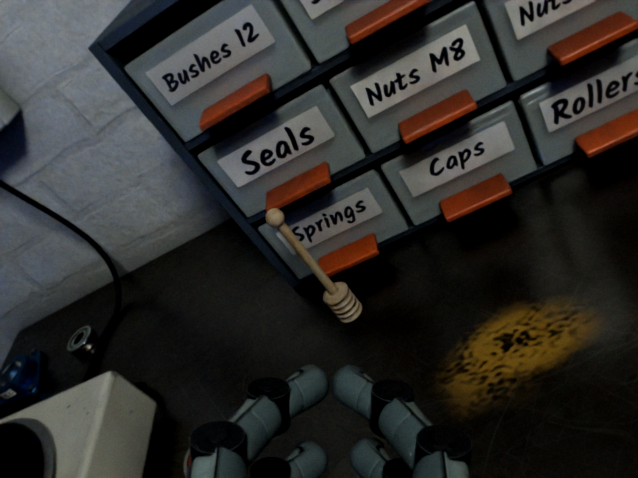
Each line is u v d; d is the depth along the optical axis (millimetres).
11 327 701
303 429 347
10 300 669
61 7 450
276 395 191
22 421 400
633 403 251
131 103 511
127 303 592
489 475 265
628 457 236
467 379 309
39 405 410
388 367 346
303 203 453
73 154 543
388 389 195
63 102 506
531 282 333
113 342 550
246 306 472
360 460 219
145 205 587
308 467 213
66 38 468
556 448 257
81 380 532
